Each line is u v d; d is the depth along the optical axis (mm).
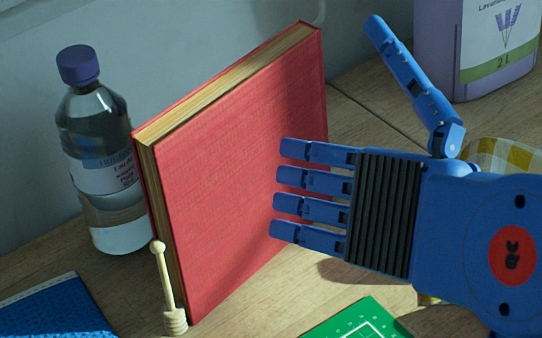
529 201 482
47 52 906
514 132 1033
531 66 1098
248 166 834
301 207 701
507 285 489
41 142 954
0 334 869
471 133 1037
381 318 860
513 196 489
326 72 1161
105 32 935
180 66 1015
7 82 896
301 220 937
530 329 477
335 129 1058
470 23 1002
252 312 879
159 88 1013
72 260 942
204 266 844
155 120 760
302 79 842
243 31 1045
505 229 492
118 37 948
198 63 1028
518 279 483
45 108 937
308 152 698
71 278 915
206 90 785
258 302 887
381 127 1055
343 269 909
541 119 1045
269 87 810
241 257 883
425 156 608
